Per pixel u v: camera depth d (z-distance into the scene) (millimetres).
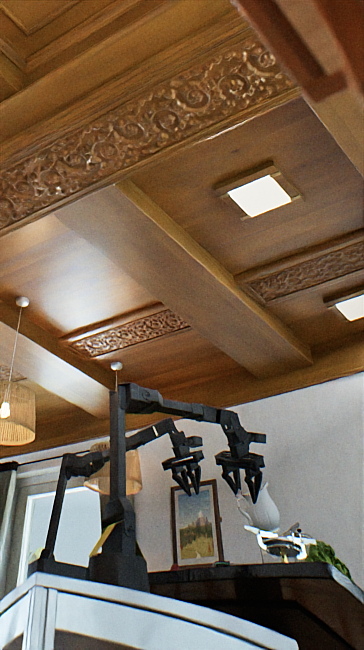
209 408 1538
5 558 4971
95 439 5114
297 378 4309
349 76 267
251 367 4377
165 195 3450
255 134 3096
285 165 3223
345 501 3611
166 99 2768
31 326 4412
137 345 4494
